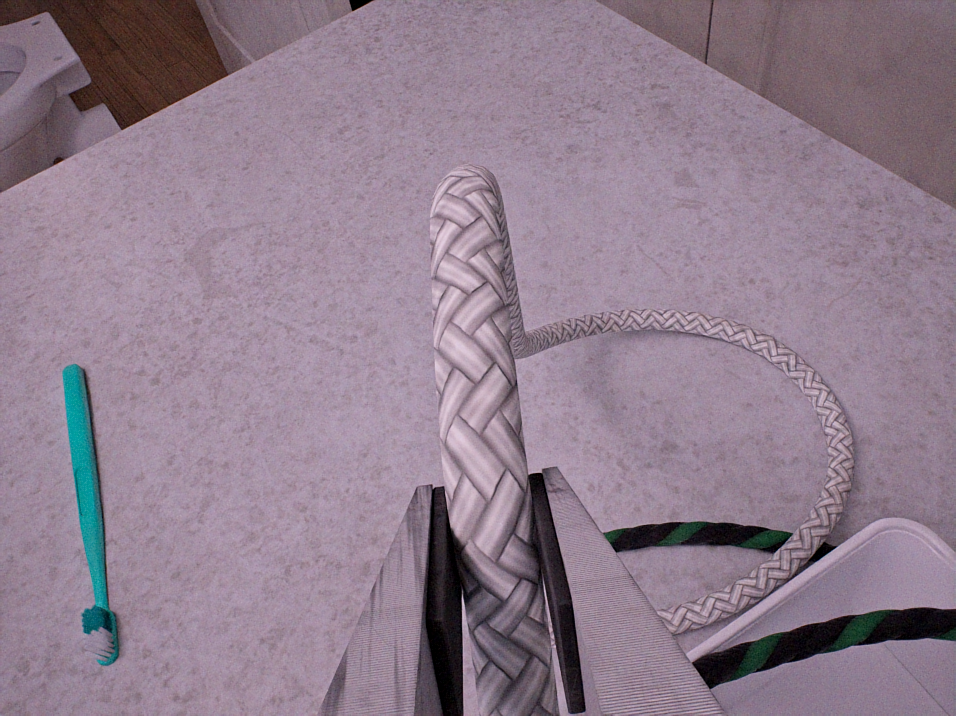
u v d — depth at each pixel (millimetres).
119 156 606
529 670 110
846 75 716
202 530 418
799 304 449
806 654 281
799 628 285
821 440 401
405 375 457
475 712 350
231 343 487
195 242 542
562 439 420
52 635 396
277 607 389
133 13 2333
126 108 2069
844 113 741
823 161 508
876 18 661
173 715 366
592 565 89
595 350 449
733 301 456
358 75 625
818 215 484
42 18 1583
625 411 425
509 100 583
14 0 2470
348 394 454
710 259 476
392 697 73
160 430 457
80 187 591
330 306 494
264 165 578
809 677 339
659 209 504
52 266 547
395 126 584
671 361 439
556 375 443
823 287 453
